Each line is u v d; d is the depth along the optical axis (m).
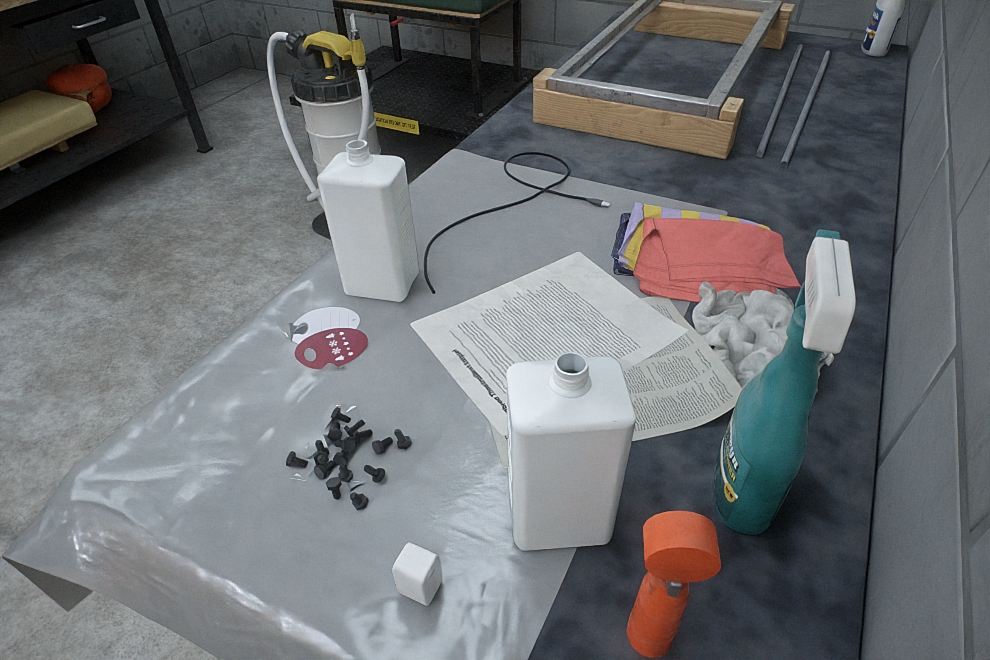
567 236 0.938
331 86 2.072
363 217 0.749
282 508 0.608
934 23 1.246
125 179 2.898
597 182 1.058
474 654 0.501
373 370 0.742
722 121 1.065
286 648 0.529
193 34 3.598
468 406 0.696
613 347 0.759
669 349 0.752
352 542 0.579
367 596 0.538
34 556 0.608
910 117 1.167
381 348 0.770
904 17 1.917
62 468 1.692
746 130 1.188
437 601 0.535
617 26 1.382
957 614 0.373
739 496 0.542
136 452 0.658
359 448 0.658
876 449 0.641
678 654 0.500
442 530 0.586
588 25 2.782
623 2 2.654
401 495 0.615
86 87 2.814
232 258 2.401
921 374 0.595
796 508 0.593
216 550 0.573
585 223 0.964
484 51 3.099
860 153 1.109
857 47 1.505
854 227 0.938
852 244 0.906
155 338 2.073
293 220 2.590
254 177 2.874
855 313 0.795
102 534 0.609
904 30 1.782
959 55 0.907
